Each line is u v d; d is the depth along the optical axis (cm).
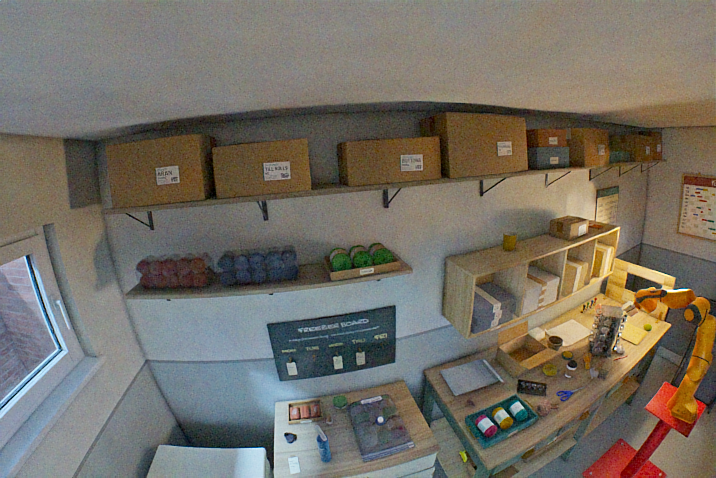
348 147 101.7
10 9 13.6
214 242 121.1
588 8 26.0
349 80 72.0
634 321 128.4
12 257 54.4
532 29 36.7
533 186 149.6
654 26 23.7
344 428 113.9
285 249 112.6
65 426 49.5
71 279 79.8
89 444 55.7
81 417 59.1
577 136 126.8
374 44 47.7
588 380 100.6
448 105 116.0
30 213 62.6
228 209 120.7
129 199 88.8
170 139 89.9
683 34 21.7
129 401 92.2
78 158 92.2
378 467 88.2
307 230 128.1
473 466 110.7
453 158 107.8
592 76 57.1
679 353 123.3
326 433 111.0
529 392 108.6
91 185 101.3
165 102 69.1
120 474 61.6
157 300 118.4
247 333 128.4
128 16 25.4
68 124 65.0
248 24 35.5
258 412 134.9
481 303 124.9
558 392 101.5
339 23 38.5
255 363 130.9
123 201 88.3
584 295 176.0
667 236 160.6
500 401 106.2
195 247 119.7
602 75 54.6
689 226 135.7
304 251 128.9
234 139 117.9
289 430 113.1
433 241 140.2
